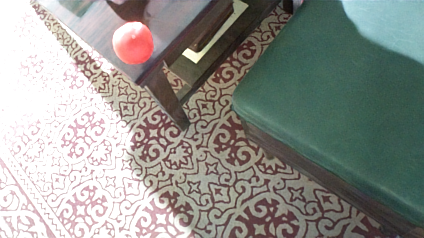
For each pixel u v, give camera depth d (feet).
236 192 3.392
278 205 3.217
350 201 2.482
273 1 3.432
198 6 2.042
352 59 2.155
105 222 3.764
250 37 3.950
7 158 4.580
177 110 3.436
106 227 3.739
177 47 2.115
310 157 2.149
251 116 2.303
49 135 4.469
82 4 2.401
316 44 2.279
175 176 3.671
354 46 2.180
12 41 5.398
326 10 2.345
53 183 4.183
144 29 1.898
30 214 4.140
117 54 1.951
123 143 4.039
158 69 2.123
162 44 2.035
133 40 1.871
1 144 4.707
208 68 3.397
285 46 2.362
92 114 4.347
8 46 5.389
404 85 1.998
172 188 3.635
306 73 2.231
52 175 4.230
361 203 2.356
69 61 4.815
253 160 3.444
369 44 2.152
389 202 1.886
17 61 5.192
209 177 3.539
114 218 3.744
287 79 2.264
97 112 4.331
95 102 4.398
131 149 3.973
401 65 2.042
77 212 3.928
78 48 4.843
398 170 1.871
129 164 3.913
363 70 2.108
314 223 3.061
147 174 3.792
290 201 3.193
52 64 4.910
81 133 4.302
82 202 3.951
